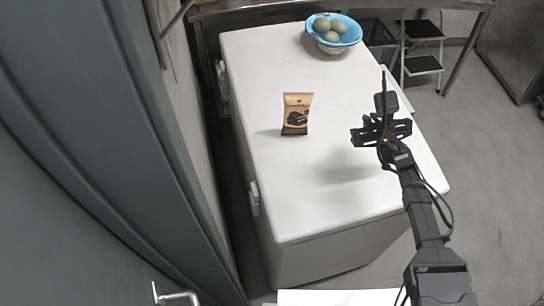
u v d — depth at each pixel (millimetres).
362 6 1359
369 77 1077
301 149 921
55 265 224
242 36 1192
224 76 1183
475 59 2465
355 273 1551
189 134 621
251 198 930
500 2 1931
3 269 151
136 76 219
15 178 193
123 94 219
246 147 1005
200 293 815
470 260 1545
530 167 1859
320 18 1057
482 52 2419
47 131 216
